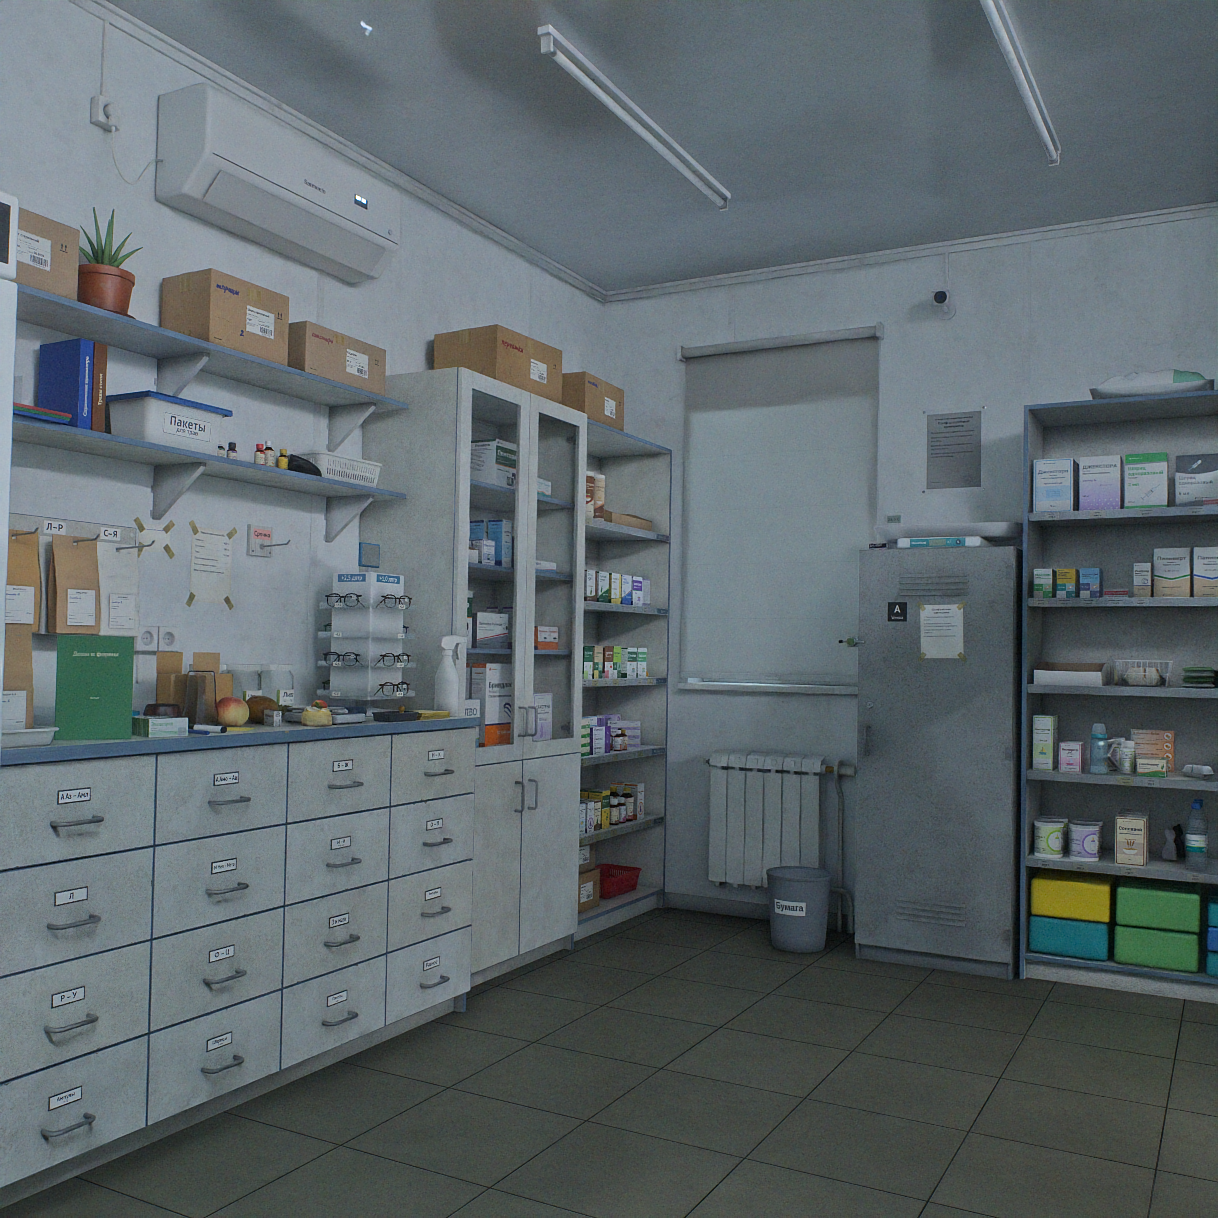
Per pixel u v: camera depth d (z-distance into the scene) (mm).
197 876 2613
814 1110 2819
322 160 3404
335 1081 2951
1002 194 4103
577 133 3683
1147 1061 3200
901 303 4671
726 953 4290
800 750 4804
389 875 3203
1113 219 4283
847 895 4609
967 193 4100
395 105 3513
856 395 4733
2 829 2200
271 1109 2764
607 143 3752
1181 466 3943
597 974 3980
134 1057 2462
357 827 3087
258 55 3226
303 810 2909
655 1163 2511
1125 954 3884
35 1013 2259
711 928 4678
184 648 3210
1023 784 4034
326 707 3016
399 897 3241
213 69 3276
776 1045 3286
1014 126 3575
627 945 4382
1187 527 4135
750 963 4157
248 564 3418
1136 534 4213
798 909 4307
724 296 5043
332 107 3532
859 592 4275
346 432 3678
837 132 3642
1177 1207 2342
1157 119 3507
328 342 3401
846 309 4780
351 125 3653
